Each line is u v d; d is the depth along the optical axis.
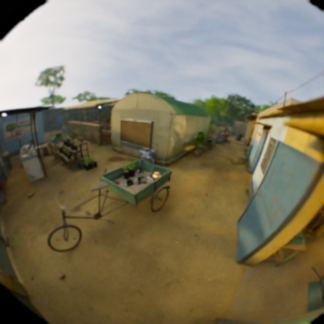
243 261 1.444
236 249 1.798
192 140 6.404
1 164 1.665
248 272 1.305
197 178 4.205
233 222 2.468
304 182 0.891
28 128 3.897
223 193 3.524
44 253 0.953
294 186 1.044
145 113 4.300
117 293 0.870
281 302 0.525
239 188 3.847
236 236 2.095
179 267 1.464
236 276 1.264
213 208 2.888
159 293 1.003
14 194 1.668
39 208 1.761
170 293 1.022
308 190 0.805
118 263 1.361
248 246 1.499
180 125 4.677
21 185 2.080
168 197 3.123
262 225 1.422
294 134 1.522
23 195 1.826
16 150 3.484
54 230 1.047
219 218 2.577
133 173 2.761
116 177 2.580
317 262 0.979
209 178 4.296
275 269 1.235
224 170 5.059
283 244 1.061
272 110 2.908
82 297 0.592
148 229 2.128
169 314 0.673
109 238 1.762
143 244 1.798
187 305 0.833
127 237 1.874
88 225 1.888
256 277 1.179
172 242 1.923
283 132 2.054
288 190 1.138
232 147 9.196
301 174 0.970
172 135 4.391
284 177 1.302
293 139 1.539
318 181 0.737
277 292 0.762
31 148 2.815
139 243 1.803
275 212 1.248
